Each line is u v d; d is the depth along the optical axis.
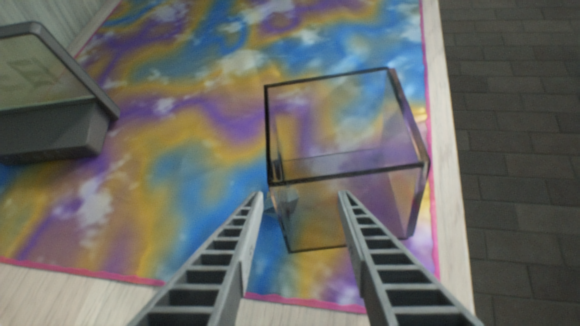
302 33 0.402
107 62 0.425
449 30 1.829
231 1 0.468
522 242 1.140
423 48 0.355
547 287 1.049
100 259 0.267
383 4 0.414
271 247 0.253
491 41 1.734
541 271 1.078
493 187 1.270
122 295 0.249
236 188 0.288
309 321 0.221
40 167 0.335
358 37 0.383
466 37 1.777
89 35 0.472
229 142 0.319
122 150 0.332
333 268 0.238
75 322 0.242
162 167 0.313
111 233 0.280
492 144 1.379
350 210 0.156
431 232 0.243
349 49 0.372
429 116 0.304
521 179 1.272
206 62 0.395
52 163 0.335
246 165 0.301
